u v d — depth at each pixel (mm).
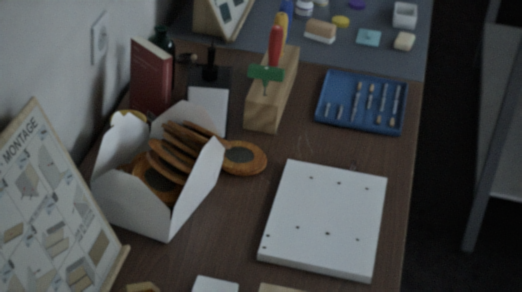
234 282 1552
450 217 2992
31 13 1466
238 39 2271
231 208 1717
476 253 2851
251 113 1918
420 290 2693
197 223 1673
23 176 1378
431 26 4136
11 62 1426
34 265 1356
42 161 1431
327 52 2250
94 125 1917
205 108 1864
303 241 1629
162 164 1597
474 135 3411
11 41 1410
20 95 1488
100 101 1926
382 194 1761
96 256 1510
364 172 1845
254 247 1630
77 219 1483
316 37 2295
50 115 1644
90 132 1899
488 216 3011
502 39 3567
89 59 1800
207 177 1687
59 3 1580
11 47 1414
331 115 2005
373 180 1797
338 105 2042
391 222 1718
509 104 2518
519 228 2971
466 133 3420
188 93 1849
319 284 1564
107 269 1531
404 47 2278
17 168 1369
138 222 1615
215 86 1831
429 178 3163
